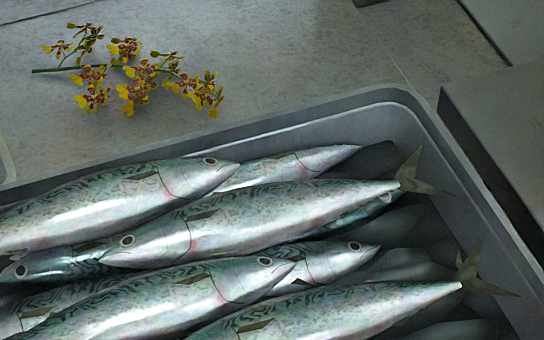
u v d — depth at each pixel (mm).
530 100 1373
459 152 1211
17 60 1389
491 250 1175
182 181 1150
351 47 1418
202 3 1461
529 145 1327
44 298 1123
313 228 1149
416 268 1193
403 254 1203
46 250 1142
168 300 1054
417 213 1238
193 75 1380
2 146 1246
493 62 1568
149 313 1047
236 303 1074
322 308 1054
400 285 1093
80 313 1051
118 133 1319
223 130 1221
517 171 1302
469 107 1362
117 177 1143
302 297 1063
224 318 1053
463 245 1213
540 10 1627
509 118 1353
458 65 1562
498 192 1321
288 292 1164
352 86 1376
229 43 1416
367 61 1404
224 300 1066
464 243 1211
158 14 1446
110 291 1064
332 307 1057
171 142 1208
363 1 1661
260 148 1251
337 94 1367
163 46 1410
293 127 1256
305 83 1377
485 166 1334
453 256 1203
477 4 1629
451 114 1378
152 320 1046
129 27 1430
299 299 1061
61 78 1371
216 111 1328
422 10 1629
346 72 1391
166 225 1112
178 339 1078
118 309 1049
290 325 1041
